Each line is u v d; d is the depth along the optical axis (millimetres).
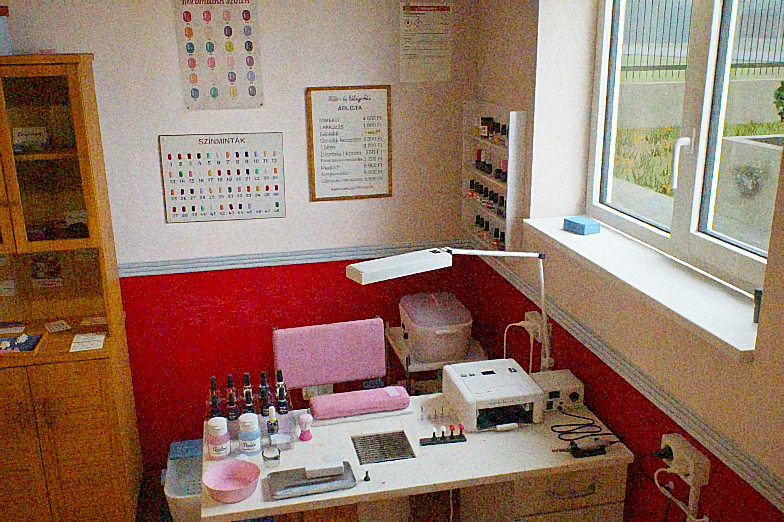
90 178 2506
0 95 2375
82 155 2479
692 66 1961
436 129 3035
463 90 3014
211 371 3117
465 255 3222
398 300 3213
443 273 3223
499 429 2051
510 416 2122
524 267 2666
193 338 3059
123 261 2909
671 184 1973
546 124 2495
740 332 1590
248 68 2807
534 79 2456
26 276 2816
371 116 2955
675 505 1832
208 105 2813
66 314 2890
